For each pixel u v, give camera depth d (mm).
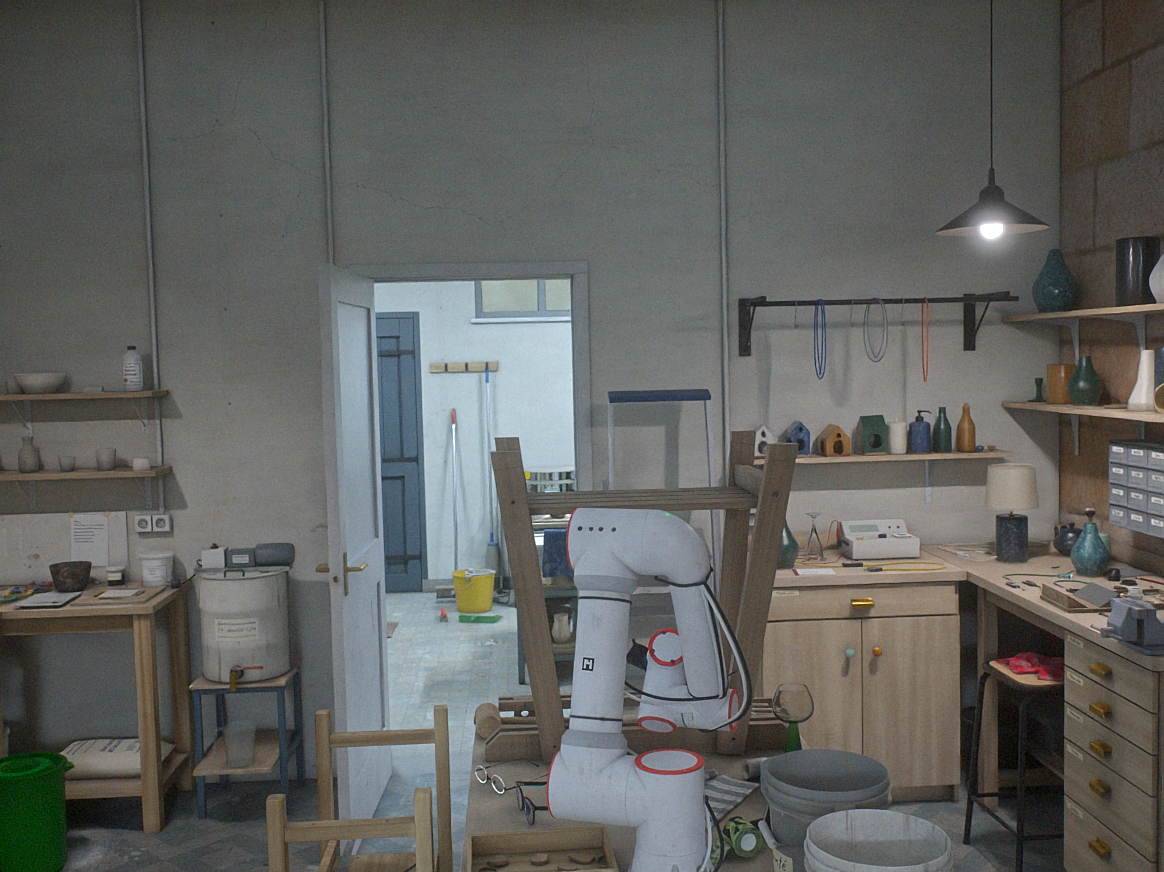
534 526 6069
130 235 4637
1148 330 4207
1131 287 3964
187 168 4633
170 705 4767
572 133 4716
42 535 4680
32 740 4742
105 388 4669
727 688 2165
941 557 4599
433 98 4674
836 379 4848
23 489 4675
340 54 4641
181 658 4682
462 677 6294
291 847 4138
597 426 4800
